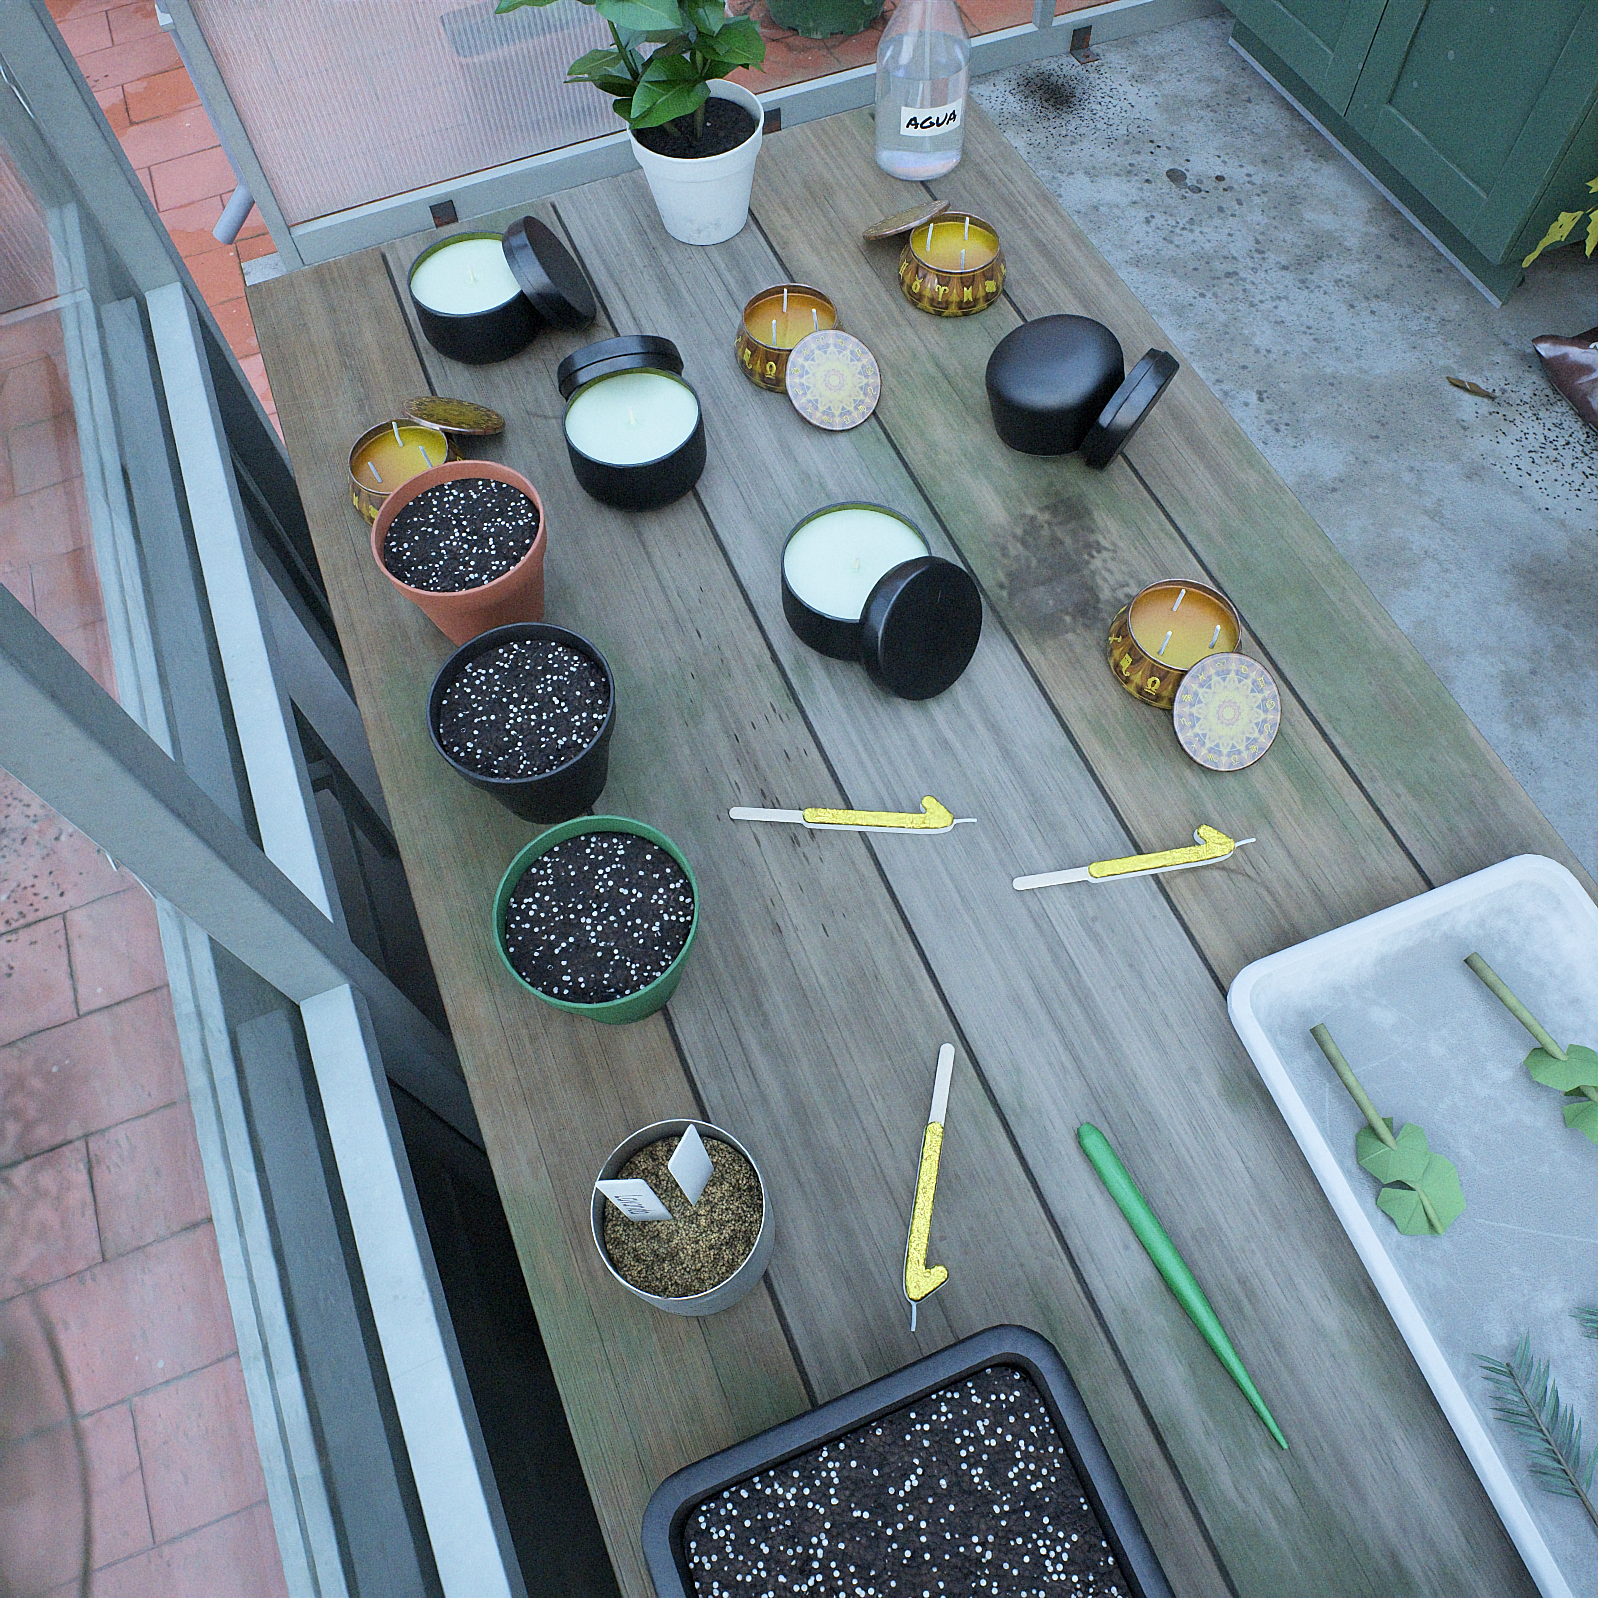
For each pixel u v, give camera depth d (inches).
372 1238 21.09
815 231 33.05
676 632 26.93
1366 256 77.89
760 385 30.13
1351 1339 19.97
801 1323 20.32
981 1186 21.29
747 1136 21.79
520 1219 21.20
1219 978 22.95
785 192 33.86
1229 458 28.94
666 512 28.53
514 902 21.20
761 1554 16.98
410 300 32.17
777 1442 17.48
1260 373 73.13
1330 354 73.79
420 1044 27.27
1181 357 30.53
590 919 21.02
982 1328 20.21
